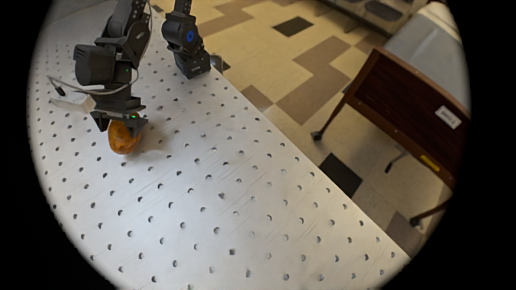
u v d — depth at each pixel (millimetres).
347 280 333
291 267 348
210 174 453
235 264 346
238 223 394
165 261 337
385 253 363
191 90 610
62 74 613
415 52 1105
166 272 326
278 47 2265
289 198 433
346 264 353
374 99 1001
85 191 397
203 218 394
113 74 382
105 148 467
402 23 2420
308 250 369
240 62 2046
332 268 348
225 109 574
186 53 577
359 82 1018
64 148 452
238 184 444
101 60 333
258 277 335
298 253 365
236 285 324
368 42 2536
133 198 403
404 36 1232
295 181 458
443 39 1328
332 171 1378
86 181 411
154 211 392
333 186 456
